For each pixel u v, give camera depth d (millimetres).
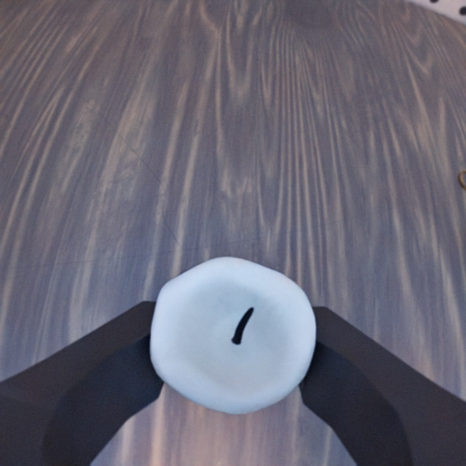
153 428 160
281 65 267
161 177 218
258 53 272
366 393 61
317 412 79
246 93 251
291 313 79
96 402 64
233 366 80
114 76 253
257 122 240
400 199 223
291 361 75
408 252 208
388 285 199
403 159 237
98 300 185
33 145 224
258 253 202
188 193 214
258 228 208
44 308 181
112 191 212
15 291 183
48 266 191
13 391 51
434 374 177
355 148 237
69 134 228
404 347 184
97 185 213
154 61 261
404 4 347
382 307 193
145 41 272
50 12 296
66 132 229
